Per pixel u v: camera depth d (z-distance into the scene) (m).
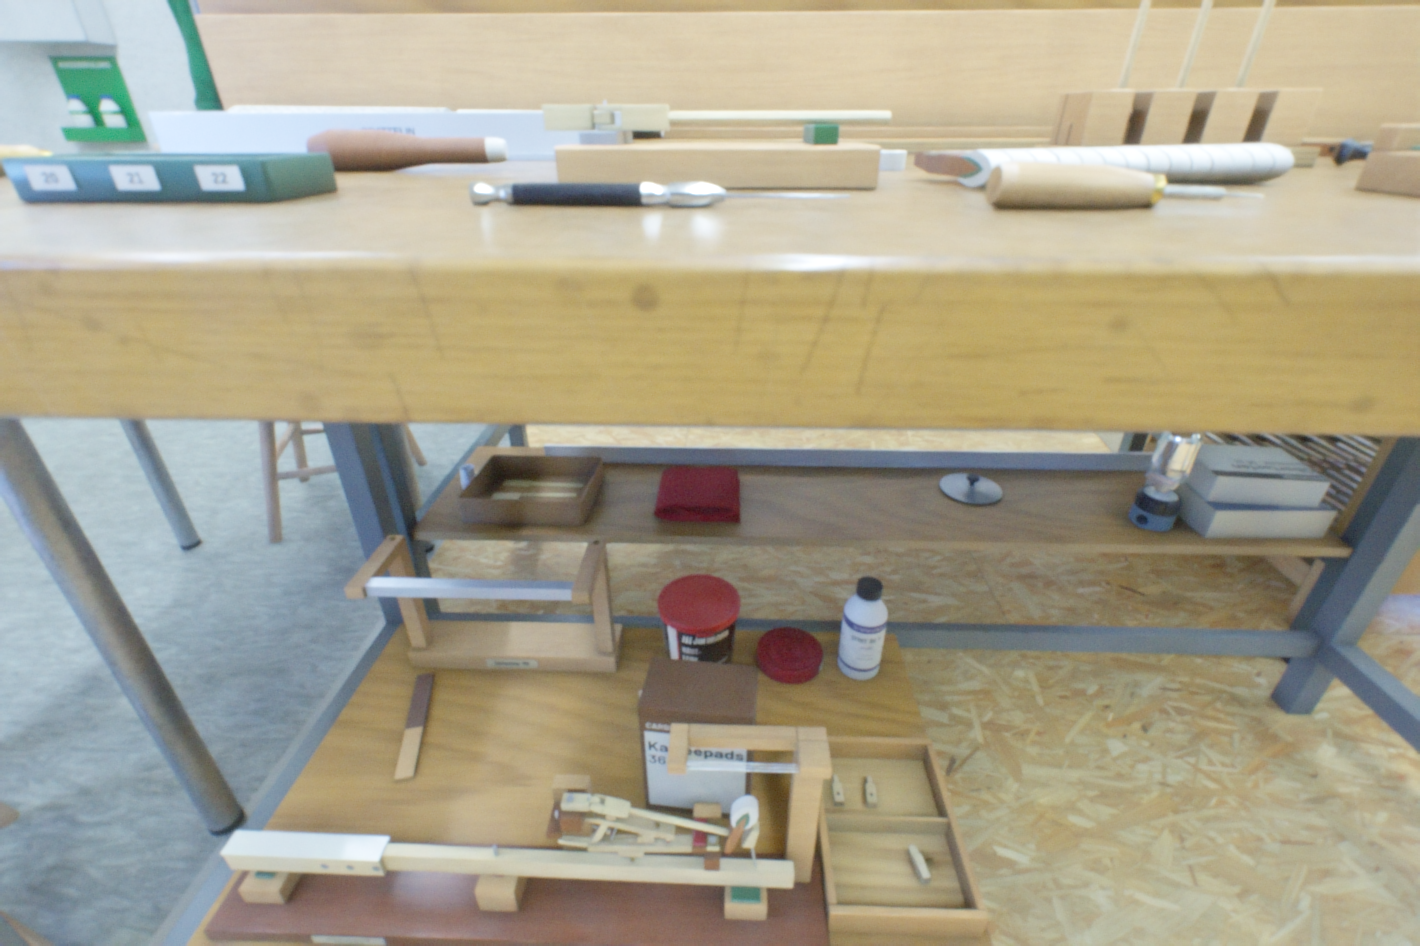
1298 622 1.150
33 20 2.590
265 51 0.705
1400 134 0.267
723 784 0.695
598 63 0.700
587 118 0.308
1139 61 0.683
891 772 0.770
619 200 0.233
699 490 1.156
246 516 1.613
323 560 1.451
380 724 0.839
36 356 0.166
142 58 2.781
